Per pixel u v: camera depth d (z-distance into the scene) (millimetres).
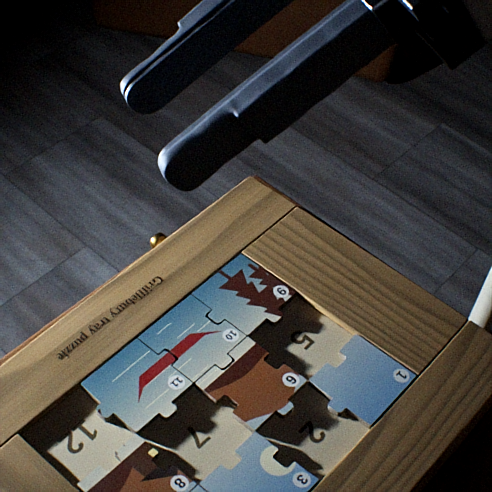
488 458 823
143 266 897
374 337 854
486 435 840
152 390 802
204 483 743
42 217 2008
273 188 1048
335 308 875
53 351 823
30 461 745
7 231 1974
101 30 2495
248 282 891
